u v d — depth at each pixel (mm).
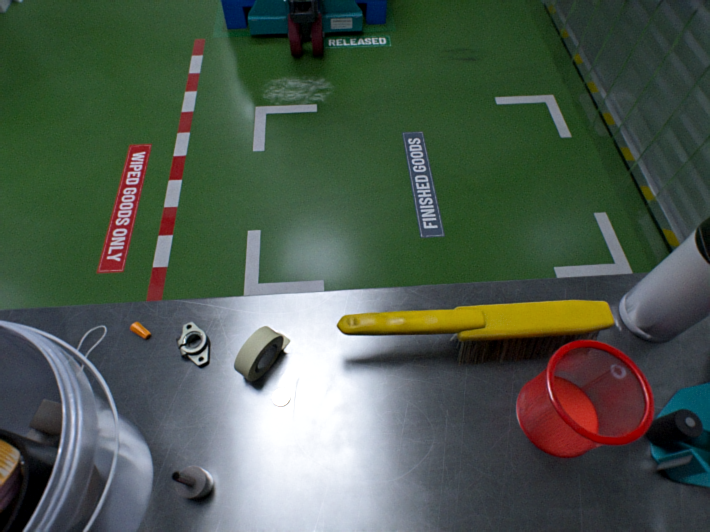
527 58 2205
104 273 1563
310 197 1745
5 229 1656
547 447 446
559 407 384
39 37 2262
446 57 2204
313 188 1768
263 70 2141
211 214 1699
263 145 1886
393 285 1548
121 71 2129
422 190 1766
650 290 480
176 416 470
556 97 2058
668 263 456
